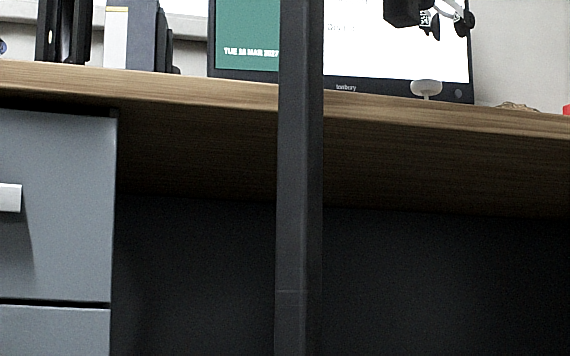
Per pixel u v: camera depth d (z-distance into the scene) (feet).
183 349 5.341
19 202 3.063
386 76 5.381
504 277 5.998
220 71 5.179
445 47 5.497
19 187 3.069
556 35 6.654
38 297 3.148
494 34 6.501
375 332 5.693
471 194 5.157
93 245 3.226
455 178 4.671
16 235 3.152
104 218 3.249
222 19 5.236
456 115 3.621
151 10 4.205
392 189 5.039
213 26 5.220
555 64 6.620
